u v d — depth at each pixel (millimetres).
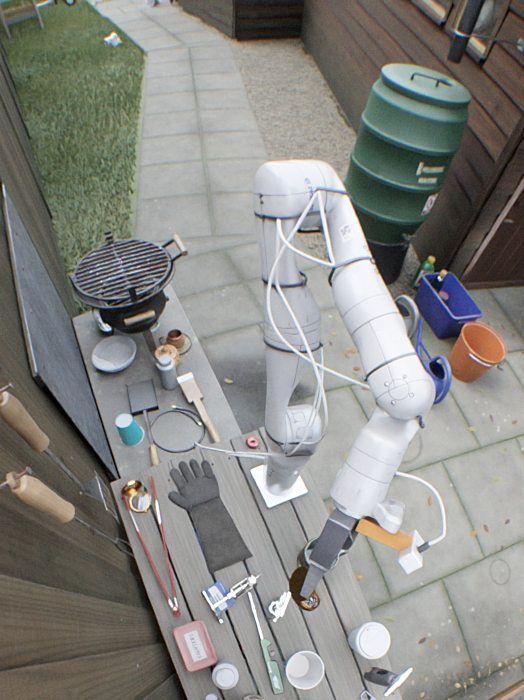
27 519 453
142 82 2320
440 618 1721
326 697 970
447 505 1784
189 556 1009
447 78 855
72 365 1042
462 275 1784
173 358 1234
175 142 2158
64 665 417
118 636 708
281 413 650
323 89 2337
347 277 372
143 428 1291
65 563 557
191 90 2310
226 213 2022
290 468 824
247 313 1907
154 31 2604
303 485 1013
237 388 1847
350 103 2077
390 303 373
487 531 1768
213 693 970
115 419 1296
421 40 1106
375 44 1465
